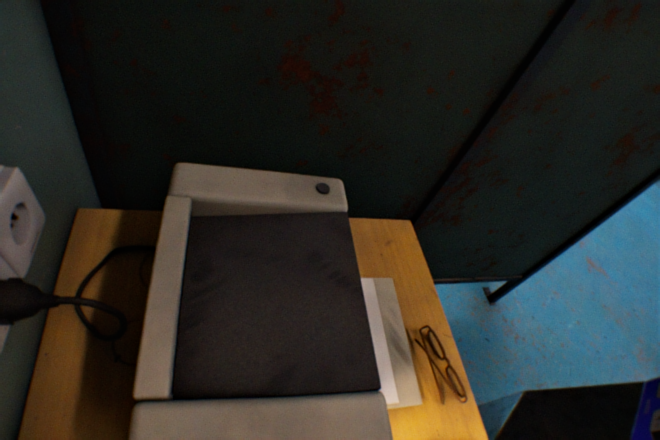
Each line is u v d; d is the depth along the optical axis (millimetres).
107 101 536
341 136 691
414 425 499
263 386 324
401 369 530
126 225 567
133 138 605
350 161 753
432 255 1176
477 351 1489
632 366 1683
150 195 730
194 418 271
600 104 719
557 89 668
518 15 529
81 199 591
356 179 803
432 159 788
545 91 669
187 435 262
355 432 298
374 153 744
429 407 522
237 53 516
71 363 423
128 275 518
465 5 506
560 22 531
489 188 915
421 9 503
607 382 1575
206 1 446
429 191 884
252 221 439
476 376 1413
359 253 668
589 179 960
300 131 664
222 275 390
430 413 516
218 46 502
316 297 386
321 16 491
